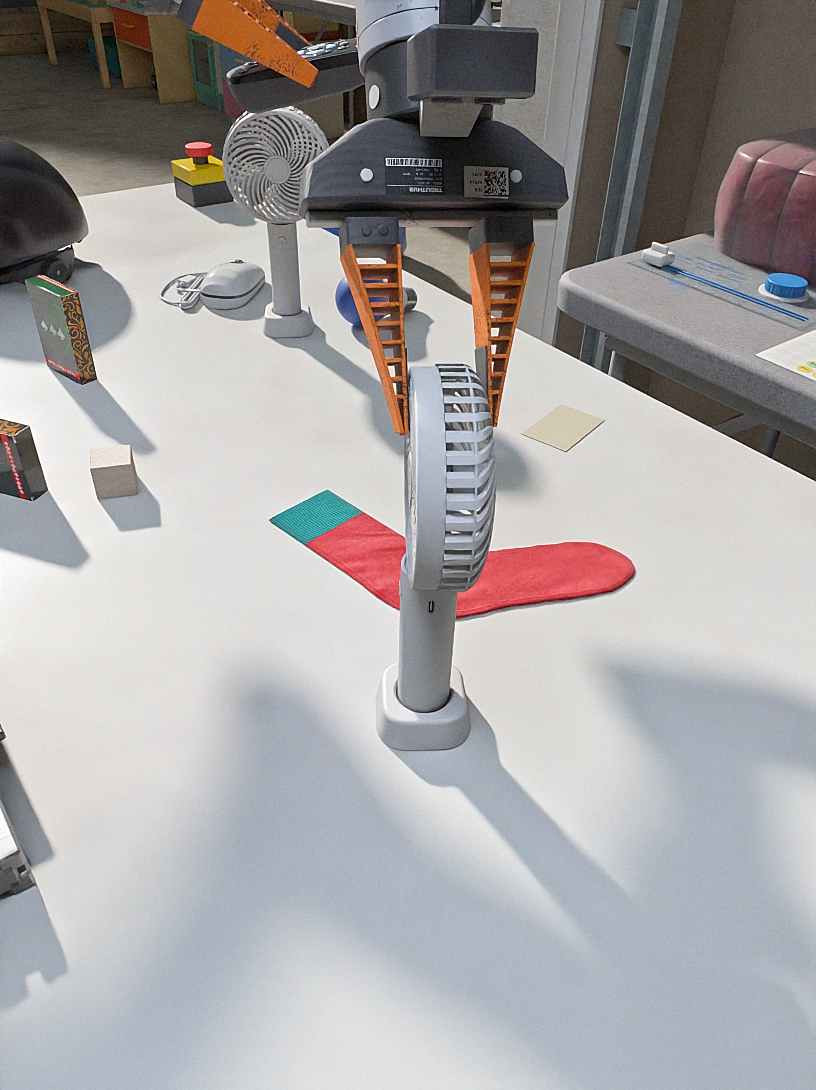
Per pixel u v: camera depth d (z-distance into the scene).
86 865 0.426
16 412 0.781
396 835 0.445
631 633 0.573
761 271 1.140
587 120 1.390
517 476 0.722
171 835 0.441
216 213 1.267
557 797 0.467
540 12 1.376
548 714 0.514
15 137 4.558
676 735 0.504
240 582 0.602
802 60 1.409
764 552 0.649
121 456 0.672
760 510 0.693
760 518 0.684
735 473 0.737
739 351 0.935
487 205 0.396
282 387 0.836
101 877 0.421
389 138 0.375
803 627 0.583
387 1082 0.353
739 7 1.460
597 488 0.711
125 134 4.689
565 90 1.377
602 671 0.544
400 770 0.478
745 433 1.761
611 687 0.533
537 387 0.853
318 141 0.821
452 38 0.307
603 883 0.427
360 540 0.641
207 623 0.567
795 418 0.894
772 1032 0.373
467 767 0.481
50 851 0.431
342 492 0.695
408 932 0.404
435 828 0.449
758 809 0.465
